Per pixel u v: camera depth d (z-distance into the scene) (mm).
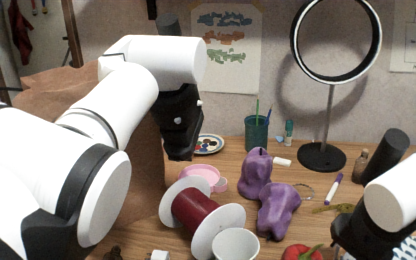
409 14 725
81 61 1003
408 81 823
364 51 815
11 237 149
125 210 668
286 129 921
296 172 825
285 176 813
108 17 921
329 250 582
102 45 975
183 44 391
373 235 360
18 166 186
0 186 164
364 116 914
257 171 702
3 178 171
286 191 635
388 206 291
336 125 951
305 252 519
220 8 844
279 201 626
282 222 595
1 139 192
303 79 900
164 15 438
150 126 600
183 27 894
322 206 699
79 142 207
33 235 161
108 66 350
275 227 592
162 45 397
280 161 856
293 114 964
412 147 885
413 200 274
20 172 186
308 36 832
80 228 184
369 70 839
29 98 469
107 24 934
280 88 930
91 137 261
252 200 739
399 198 273
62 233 171
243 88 950
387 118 898
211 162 894
